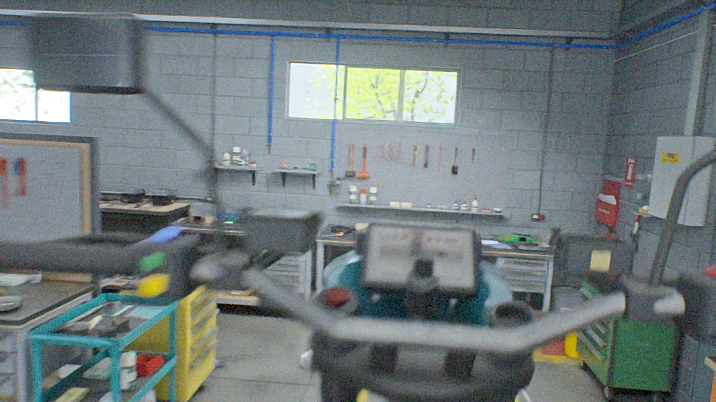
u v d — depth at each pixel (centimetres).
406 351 65.5
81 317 272.7
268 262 56.6
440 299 81.7
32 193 300.8
